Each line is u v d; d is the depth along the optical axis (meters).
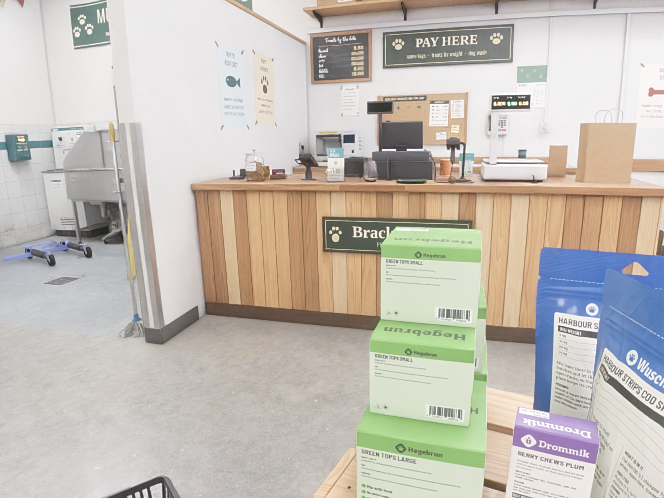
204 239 3.020
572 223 2.372
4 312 3.250
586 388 0.444
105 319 3.096
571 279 0.451
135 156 2.431
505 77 4.406
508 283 2.542
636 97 4.128
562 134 4.389
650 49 3.997
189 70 2.833
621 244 2.328
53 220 5.933
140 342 2.727
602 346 0.386
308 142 5.118
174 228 2.774
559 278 0.456
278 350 2.595
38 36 5.664
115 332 2.878
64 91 5.863
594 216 2.333
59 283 3.934
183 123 2.806
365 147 4.959
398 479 0.373
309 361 2.458
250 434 1.846
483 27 4.330
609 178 2.452
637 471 0.308
